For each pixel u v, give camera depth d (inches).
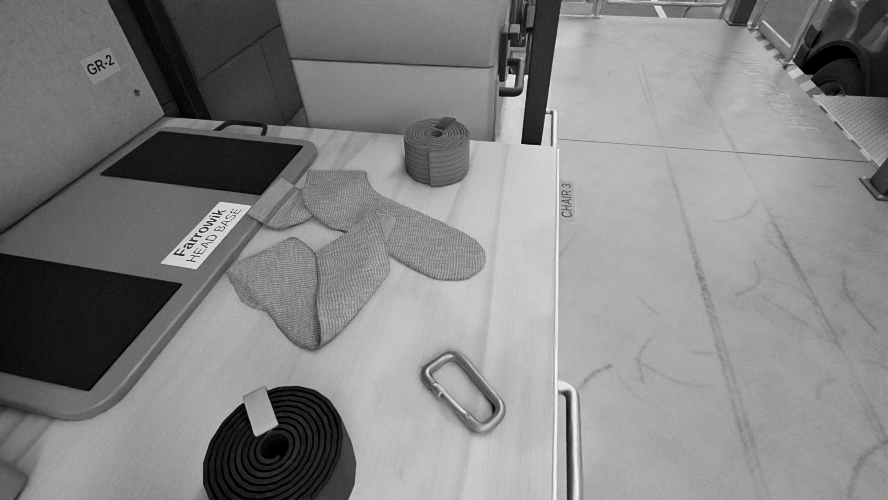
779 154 87.30
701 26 143.41
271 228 18.95
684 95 107.03
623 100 105.62
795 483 43.80
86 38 21.50
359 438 12.33
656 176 82.52
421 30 24.86
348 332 14.95
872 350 54.65
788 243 68.79
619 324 58.13
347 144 23.96
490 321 15.18
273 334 14.94
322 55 26.79
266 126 24.49
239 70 34.25
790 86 109.71
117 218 18.87
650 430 47.88
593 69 119.42
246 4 34.20
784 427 47.87
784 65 119.18
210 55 31.01
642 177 82.36
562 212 75.20
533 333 14.79
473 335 14.77
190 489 11.44
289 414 10.80
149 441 12.36
